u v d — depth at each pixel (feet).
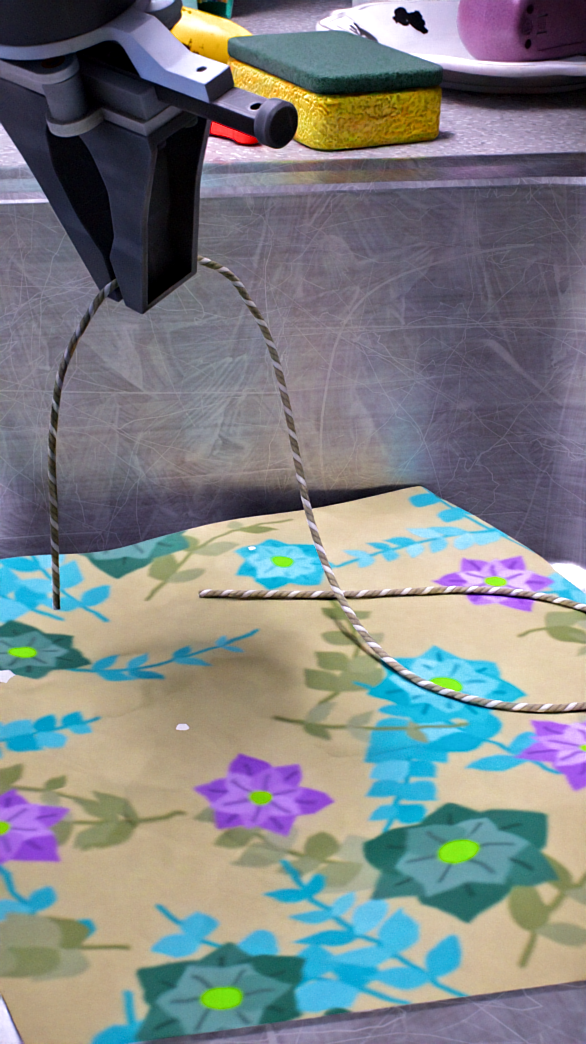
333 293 2.345
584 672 1.992
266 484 2.423
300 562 2.215
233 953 1.544
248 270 2.305
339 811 1.753
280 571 2.192
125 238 1.808
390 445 2.445
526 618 2.112
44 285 2.249
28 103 1.778
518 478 2.512
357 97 2.465
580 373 2.456
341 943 1.543
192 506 2.409
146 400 2.337
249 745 1.854
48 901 1.603
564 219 2.382
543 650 2.038
